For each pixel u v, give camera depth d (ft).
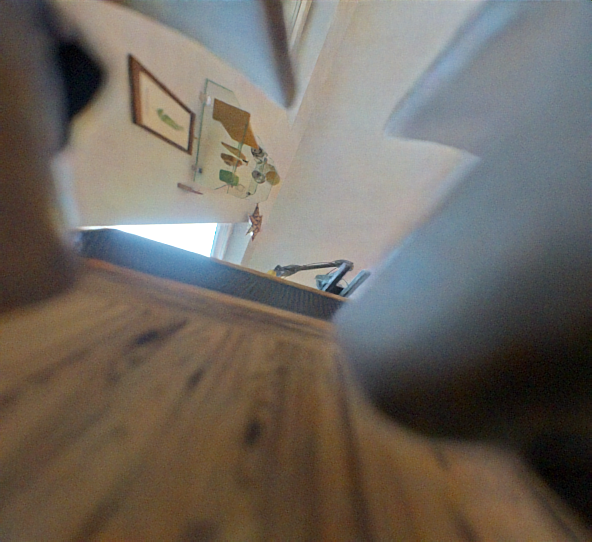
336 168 6.131
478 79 0.484
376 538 0.428
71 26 0.220
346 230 7.558
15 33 0.173
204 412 0.538
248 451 0.491
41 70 0.210
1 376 0.453
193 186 2.289
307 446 0.552
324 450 0.558
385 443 0.648
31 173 0.232
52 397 0.452
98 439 0.415
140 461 0.407
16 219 0.245
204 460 0.445
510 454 0.172
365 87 4.895
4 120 0.193
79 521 0.320
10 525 0.296
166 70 1.351
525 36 0.364
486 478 0.662
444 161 5.915
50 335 0.581
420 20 4.183
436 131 0.803
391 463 0.593
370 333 0.259
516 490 0.660
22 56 0.183
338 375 0.874
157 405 0.513
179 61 1.399
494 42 0.385
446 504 0.542
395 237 7.697
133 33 1.092
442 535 0.475
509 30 0.358
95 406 0.465
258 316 1.086
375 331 0.249
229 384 0.642
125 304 0.808
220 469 0.441
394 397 0.204
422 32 4.290
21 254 0.272
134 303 0.831
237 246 6.549
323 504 0.449
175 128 1.635
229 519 0.378
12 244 0.256
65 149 0.386
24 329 0.570
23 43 0.180
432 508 0.521
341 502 0.464
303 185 6.500
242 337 0.878
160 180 1.802
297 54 3.638
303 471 0.494
